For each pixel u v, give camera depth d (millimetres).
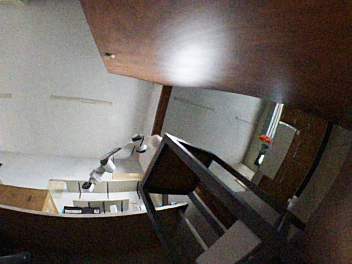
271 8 73
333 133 739
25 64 949
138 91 2218
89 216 600
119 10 152
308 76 164
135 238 889
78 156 2134
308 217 352
